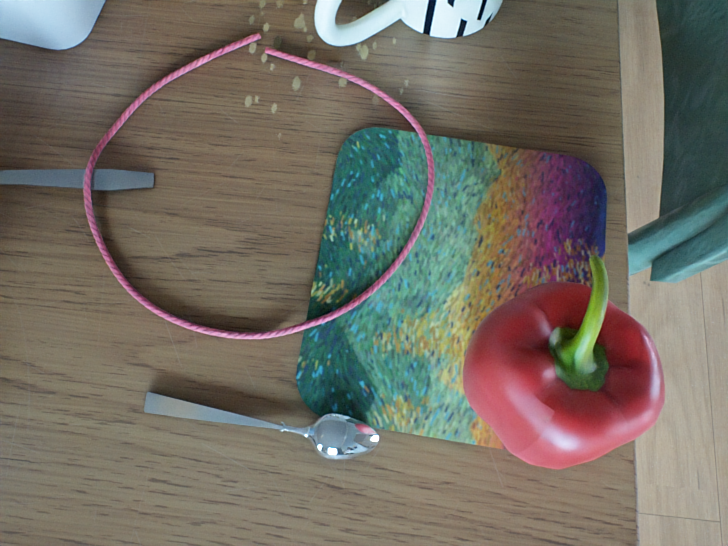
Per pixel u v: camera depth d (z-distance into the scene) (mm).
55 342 295
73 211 318
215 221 317
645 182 1158
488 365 230
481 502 275
